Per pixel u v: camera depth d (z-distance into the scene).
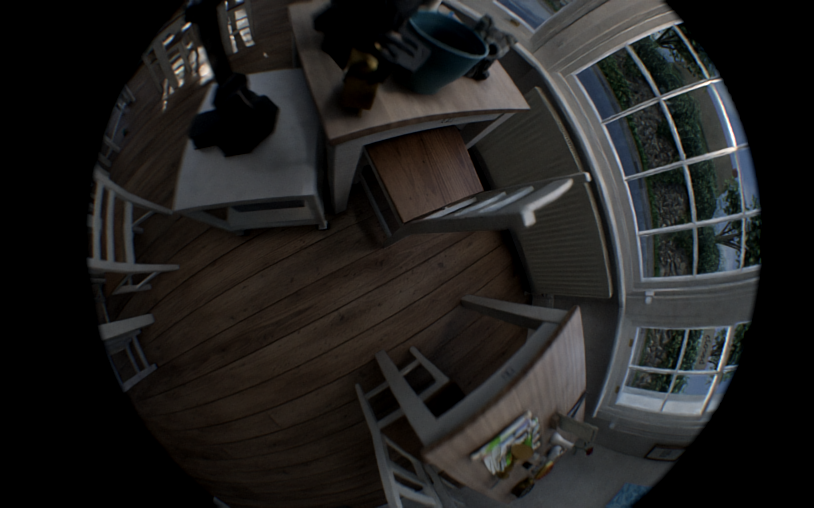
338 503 0.619
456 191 0.782
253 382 0.710
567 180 0.450
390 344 1.061
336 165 0.491
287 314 0.869
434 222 0.524
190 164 0.302
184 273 0.613
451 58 0.285
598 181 0.735
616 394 0.650
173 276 0.565
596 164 0.739
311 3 0.312
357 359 0.979
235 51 0.709
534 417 0.479
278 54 0.892
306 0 0.949
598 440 0.649
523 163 1.027
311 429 0.783
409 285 1.143
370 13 0.102
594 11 0.260
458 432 0.375
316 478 0.661
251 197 0.392
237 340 0.722
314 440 0.773
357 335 1.007
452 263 1.263
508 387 0.457
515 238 1.454
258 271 0.833
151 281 0.450
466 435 0.375
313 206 0.554
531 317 0.735
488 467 0.384
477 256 1.343
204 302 0.661
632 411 0.475
